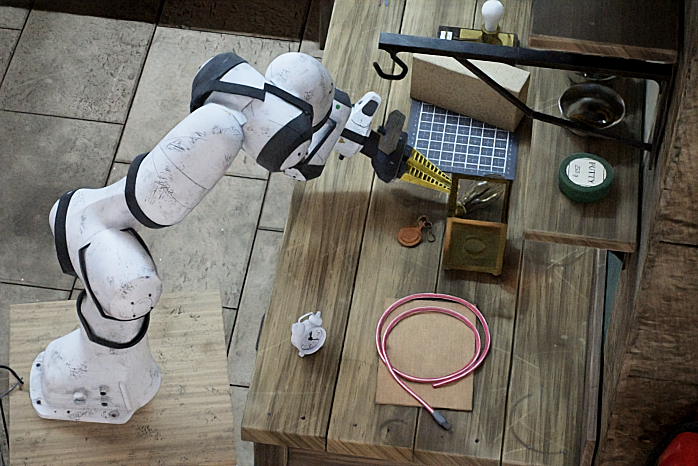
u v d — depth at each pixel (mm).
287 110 2868
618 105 2801
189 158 2791
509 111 3548
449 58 3561
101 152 4728
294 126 2856
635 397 2789
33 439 3042
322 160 3258
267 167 2877
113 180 4661
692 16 2310
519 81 3521
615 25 2398
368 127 3353
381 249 3377
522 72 3538
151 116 4821
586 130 2541
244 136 2863
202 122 2795
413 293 3307
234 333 4336
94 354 2999
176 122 4808
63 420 3070
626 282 2817
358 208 3445
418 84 3610
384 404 3137
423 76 3588
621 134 2800
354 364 3194
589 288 3323
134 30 5048
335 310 3276
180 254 4497
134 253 2817
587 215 2684
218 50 5001
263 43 5024
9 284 4425
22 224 4553
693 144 2376
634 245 2650
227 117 2810
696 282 2574
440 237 3400
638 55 2378
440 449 3076
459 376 3167
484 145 3562
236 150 2819
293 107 2883
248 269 4474
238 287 4430
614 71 2443
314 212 3436
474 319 3263
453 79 3557
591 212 2688
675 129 2366
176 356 3167
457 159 3535
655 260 2554
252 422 3105
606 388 2957
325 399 3141
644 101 2878
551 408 3138
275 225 4569
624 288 2831
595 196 2691
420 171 3402
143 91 4885
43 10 5097
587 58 2454
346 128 3333
